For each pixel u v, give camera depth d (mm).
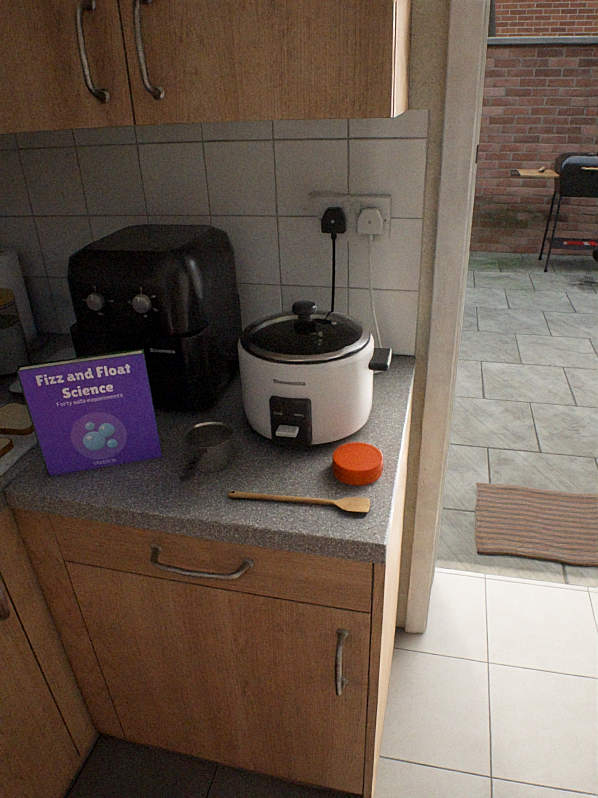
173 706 1175
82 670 1194
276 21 765
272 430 950
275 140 1145
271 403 924
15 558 1011
